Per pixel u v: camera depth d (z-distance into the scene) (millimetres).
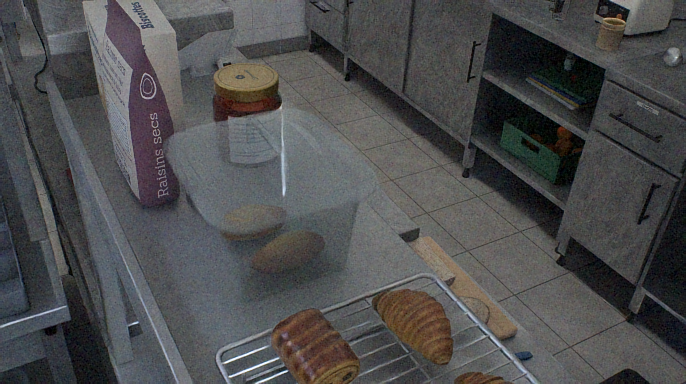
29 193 1089
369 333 576
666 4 2476
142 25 774
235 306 596
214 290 611
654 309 2592
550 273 2736
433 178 3277
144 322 571
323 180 768
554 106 2707
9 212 1459
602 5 2551
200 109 894
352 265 648
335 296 612
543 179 2877
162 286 612
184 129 837
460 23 3044
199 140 828
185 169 773
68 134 768
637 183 2284
